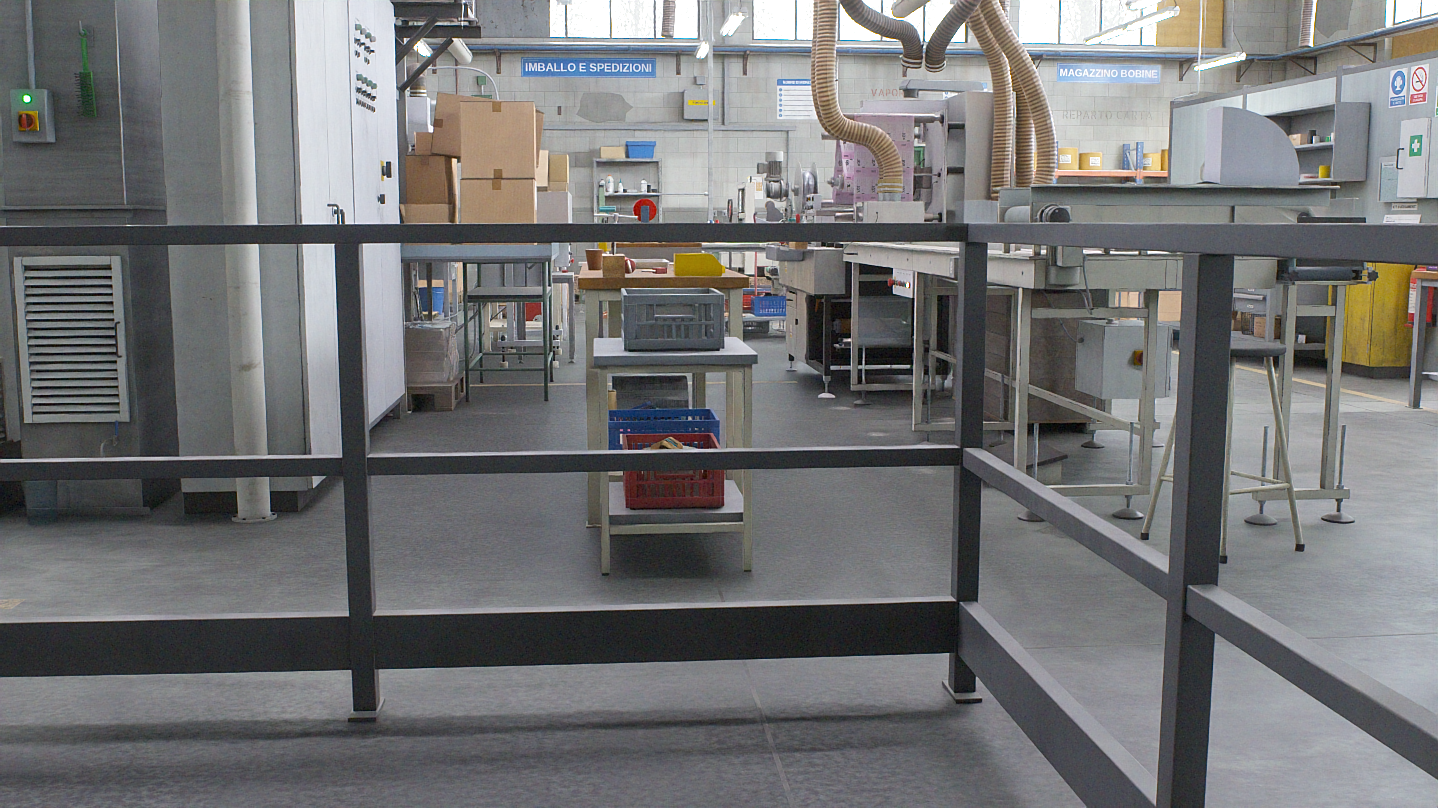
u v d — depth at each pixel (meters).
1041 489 2.376
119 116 4.533
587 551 4.197
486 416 7.145
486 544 4.289
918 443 6.247
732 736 2.677
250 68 4.464
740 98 17.763
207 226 2.631
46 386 4.654
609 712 2.810
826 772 2.498
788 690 2.942
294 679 3.009
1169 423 6.854
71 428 4.658
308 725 2.731
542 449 6.097
